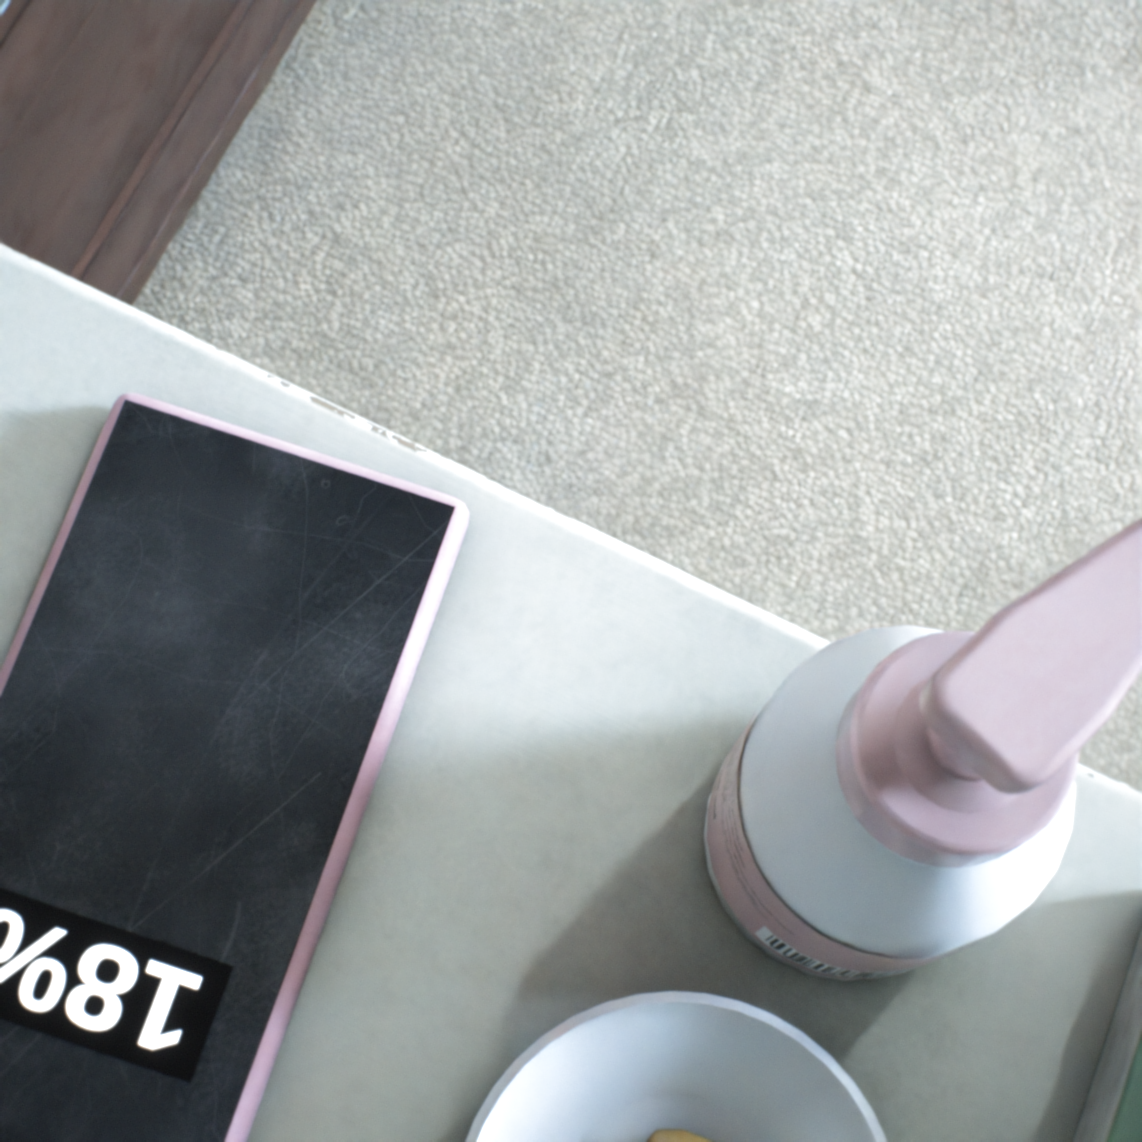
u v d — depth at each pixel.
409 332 1.080
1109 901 0.389
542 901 0.384
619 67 1.129
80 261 0.946
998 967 0.385
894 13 1.146
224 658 0.384
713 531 1.057
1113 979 0.385
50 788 0.376
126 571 0.388
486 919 0.383
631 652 0.398
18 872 0.371
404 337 1.079
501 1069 0.375
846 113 1.127
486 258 1.093
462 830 0.387
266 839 0.375
